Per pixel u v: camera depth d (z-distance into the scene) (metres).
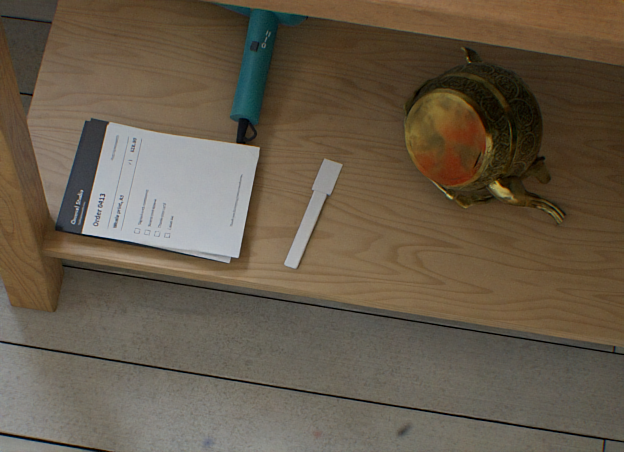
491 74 1.996
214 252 2.046
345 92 2.146
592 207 2.085
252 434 2.167
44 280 2.132
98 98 2.145
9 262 2.097
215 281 2.066
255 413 2.177
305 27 2.183
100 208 2.071
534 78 2.153
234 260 2.060
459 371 2.197
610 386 2.188
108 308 2.233
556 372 2.196
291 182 2.099
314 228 2.076
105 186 2.082
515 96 1.986
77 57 2.168
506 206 2.086
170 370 2.204
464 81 1.980
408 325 2.221
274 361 2.204
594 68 2.159
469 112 1.959
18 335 2.219
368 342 2.213
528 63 2.162
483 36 1.376
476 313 2.033
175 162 2.094
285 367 2.201
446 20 1.364
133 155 2.098
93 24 2.186
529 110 1.994
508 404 2.180
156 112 2.137
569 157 2.111
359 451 2.158
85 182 2.084
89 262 2.080
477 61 2.108
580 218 2.079
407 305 2.037
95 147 2.101
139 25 2.185
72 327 2.223
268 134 2.124
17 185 1.889
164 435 2.167
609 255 2.060
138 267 2.068
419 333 2.217
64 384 2.193
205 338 2.216
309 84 2.151
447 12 1.355
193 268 2.057
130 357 2.207
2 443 2.164
